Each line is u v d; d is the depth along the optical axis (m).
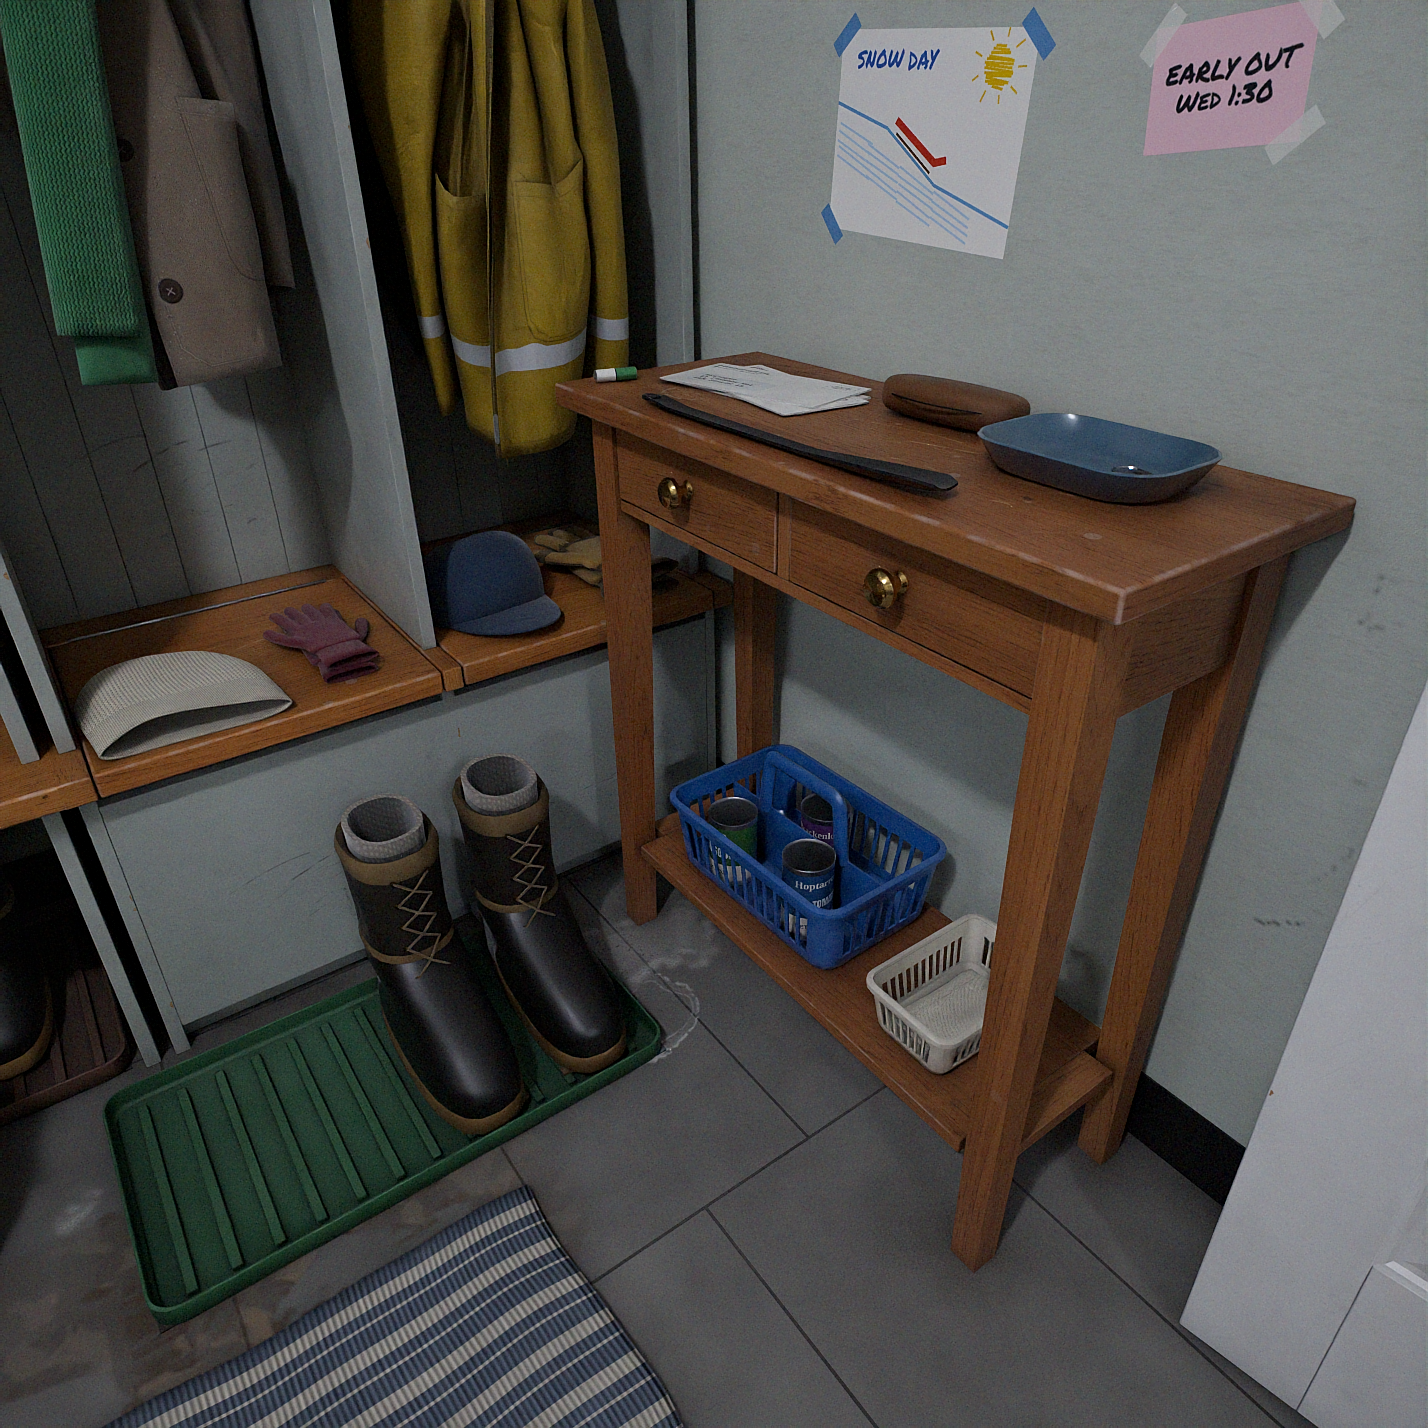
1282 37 0.750
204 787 1.218
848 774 1.472
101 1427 0.947
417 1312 1.036
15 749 1.157
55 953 1.505
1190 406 0.893
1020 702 0.787
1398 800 0.690
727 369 1.198
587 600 1.499
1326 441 0.811
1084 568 0.672
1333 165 0.750
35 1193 1.170
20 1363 1.009
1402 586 0.798
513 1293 1.051
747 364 1.250
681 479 1.079
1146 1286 1.061
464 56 1.149
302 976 1.445
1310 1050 0.805
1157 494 0.767
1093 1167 1.182
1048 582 0.685
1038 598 0.739
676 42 1.232
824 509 0.852
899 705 1.333
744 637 1.445
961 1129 1.043
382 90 1.147
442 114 1.170
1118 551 0.698
